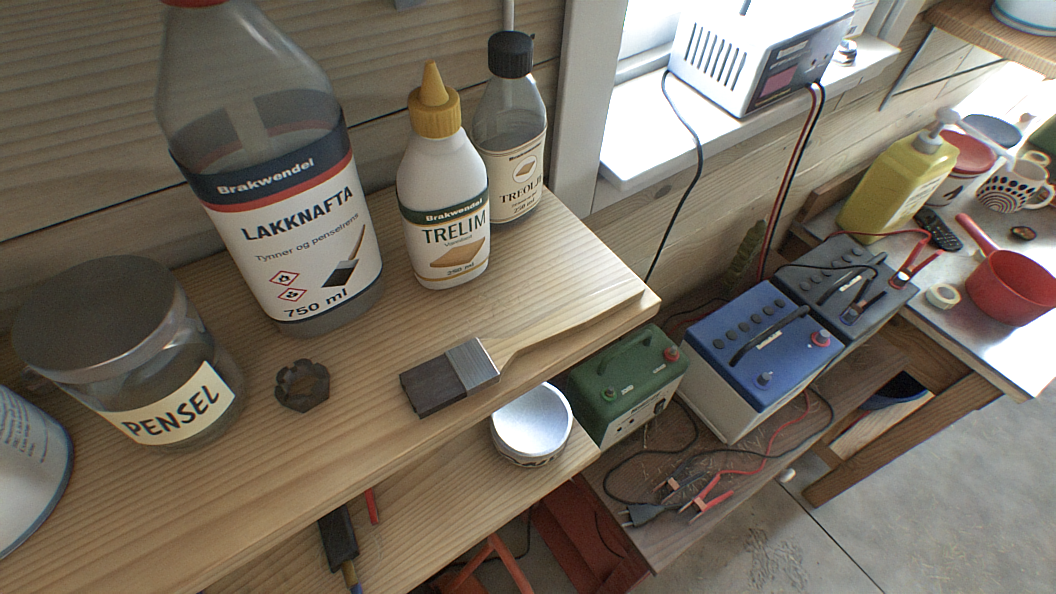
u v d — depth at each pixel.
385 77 0.432
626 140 0.686
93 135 0.345
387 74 0.431
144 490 0.333
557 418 0.675
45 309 0.279
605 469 0.966
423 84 0.312
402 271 0.443
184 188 0.401
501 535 1.650
